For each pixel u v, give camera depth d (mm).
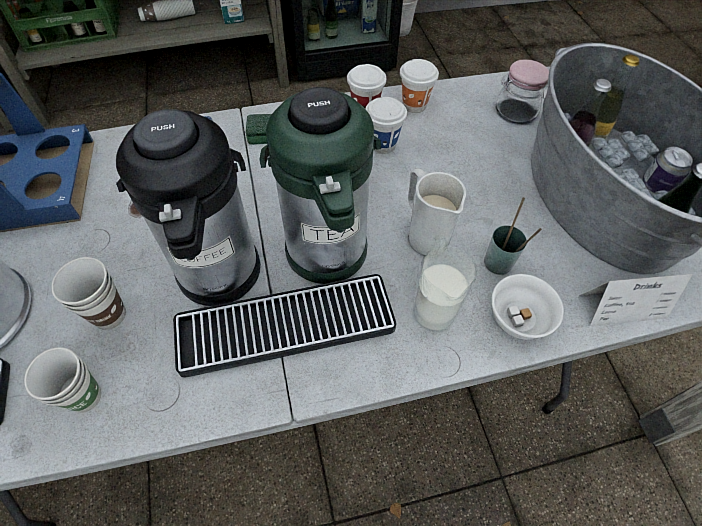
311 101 622
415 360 778
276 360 775
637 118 999
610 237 831
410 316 823
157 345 786
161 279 856
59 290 724
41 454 685
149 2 2217
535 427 1445
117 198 960
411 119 1104
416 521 1299
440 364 775
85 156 1018
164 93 2306
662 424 1315
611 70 974
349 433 1430
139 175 580
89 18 1953
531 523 1297
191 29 2085
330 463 1381
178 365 743
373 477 1362
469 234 922
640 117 994
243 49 2515
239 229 729
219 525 1285
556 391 1509
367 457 1392
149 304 828
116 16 2108
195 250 592
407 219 940
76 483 1333
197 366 743
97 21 1990
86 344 784
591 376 1537
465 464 1384
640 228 769
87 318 747
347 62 2298
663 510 1313
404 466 1379
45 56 1974
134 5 2203
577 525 1293
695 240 720
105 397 735
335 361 776
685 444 1415
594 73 987
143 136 582
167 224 578
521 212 955
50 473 672
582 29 2689
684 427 1238
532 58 2515
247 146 1049
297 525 1289
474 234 922
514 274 815
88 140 1036
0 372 730
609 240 839
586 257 896
